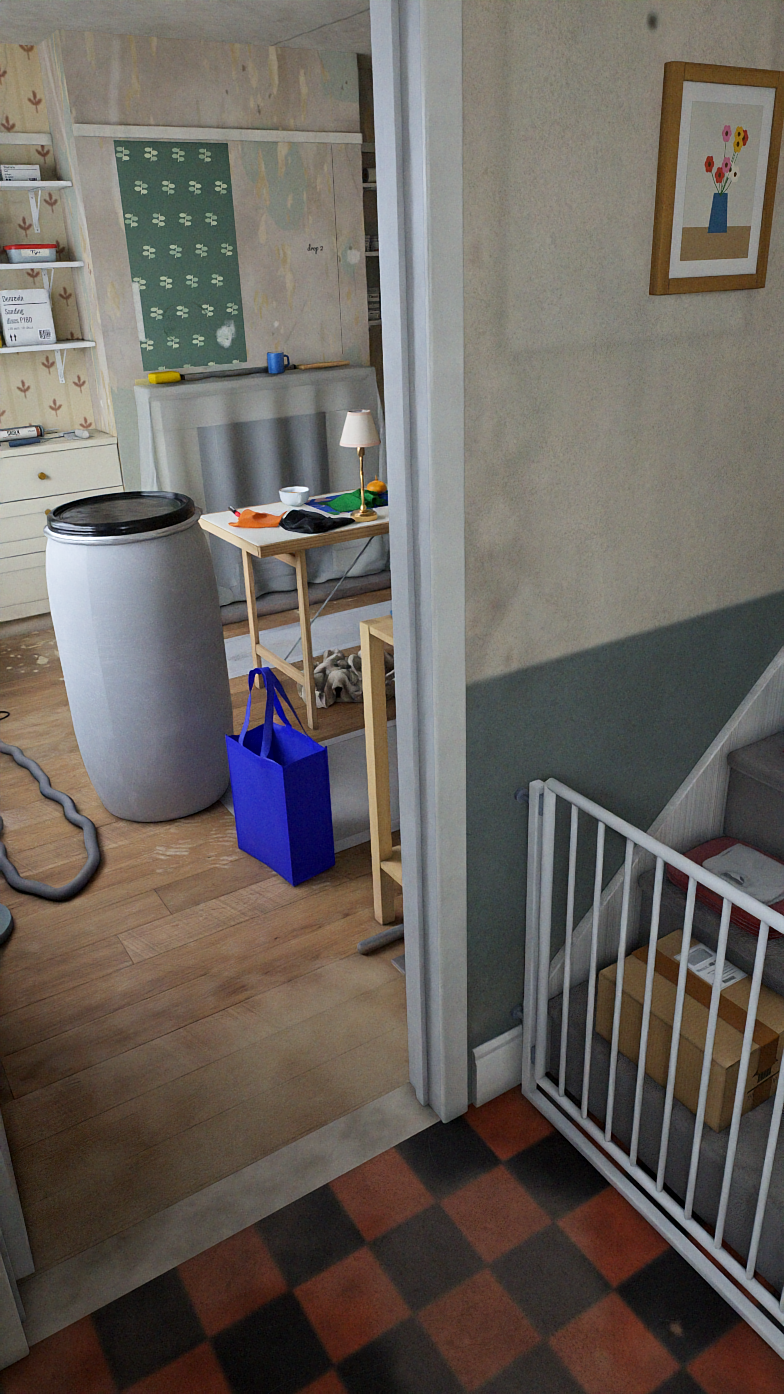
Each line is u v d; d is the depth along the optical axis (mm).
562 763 1827
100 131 4113
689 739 2014
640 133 1458
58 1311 1644
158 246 4407
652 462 1696
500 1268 1688
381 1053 2154
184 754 2977
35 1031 2253
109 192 4228
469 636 1601
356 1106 2023
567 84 1365
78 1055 2180
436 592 1516
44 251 4309
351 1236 1753
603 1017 1869
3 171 4170
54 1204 1834
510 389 1483
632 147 1458
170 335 4565
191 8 3691
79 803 3208
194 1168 1897
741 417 1781
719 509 1831
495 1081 2014
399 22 1258
